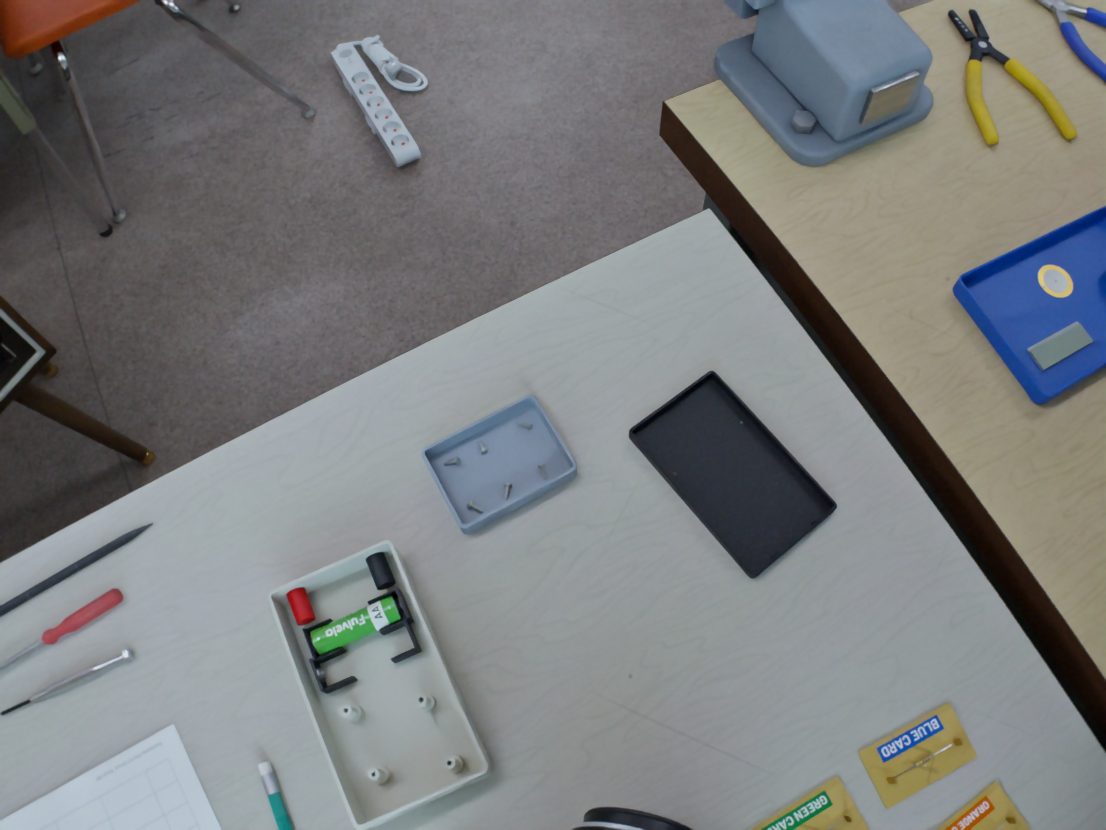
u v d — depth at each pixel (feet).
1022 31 2.221
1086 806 1.391
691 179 5.671
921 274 1.856
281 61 6.118
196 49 6.191
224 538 1.577
